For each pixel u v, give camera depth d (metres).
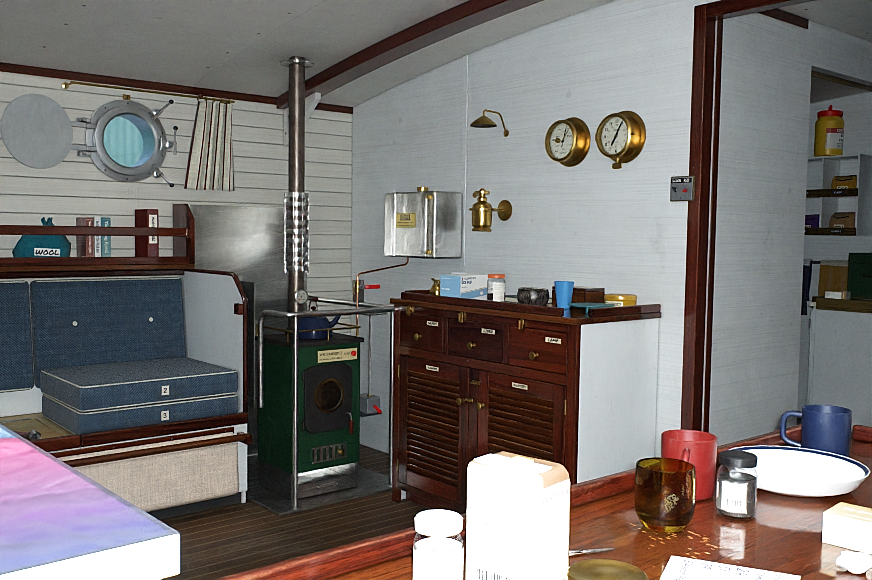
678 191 3.013
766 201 3.404
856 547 1.078
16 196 3.530
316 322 3.654
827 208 5.126
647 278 3.146
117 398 3.214
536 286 3.575
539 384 2.961
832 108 5.211
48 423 3.398
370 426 4.526
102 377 3.312
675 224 3.047
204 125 3.875
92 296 3.677
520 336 3.024
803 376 5.404
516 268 3.661
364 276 4.525
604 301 3.303
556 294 3.187
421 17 3.333
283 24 3.318
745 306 3.350
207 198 4.066
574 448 2.850
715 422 3.262
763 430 3.495
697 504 1.259
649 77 3.112
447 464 3.354
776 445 1.594
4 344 3.445
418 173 4.150
